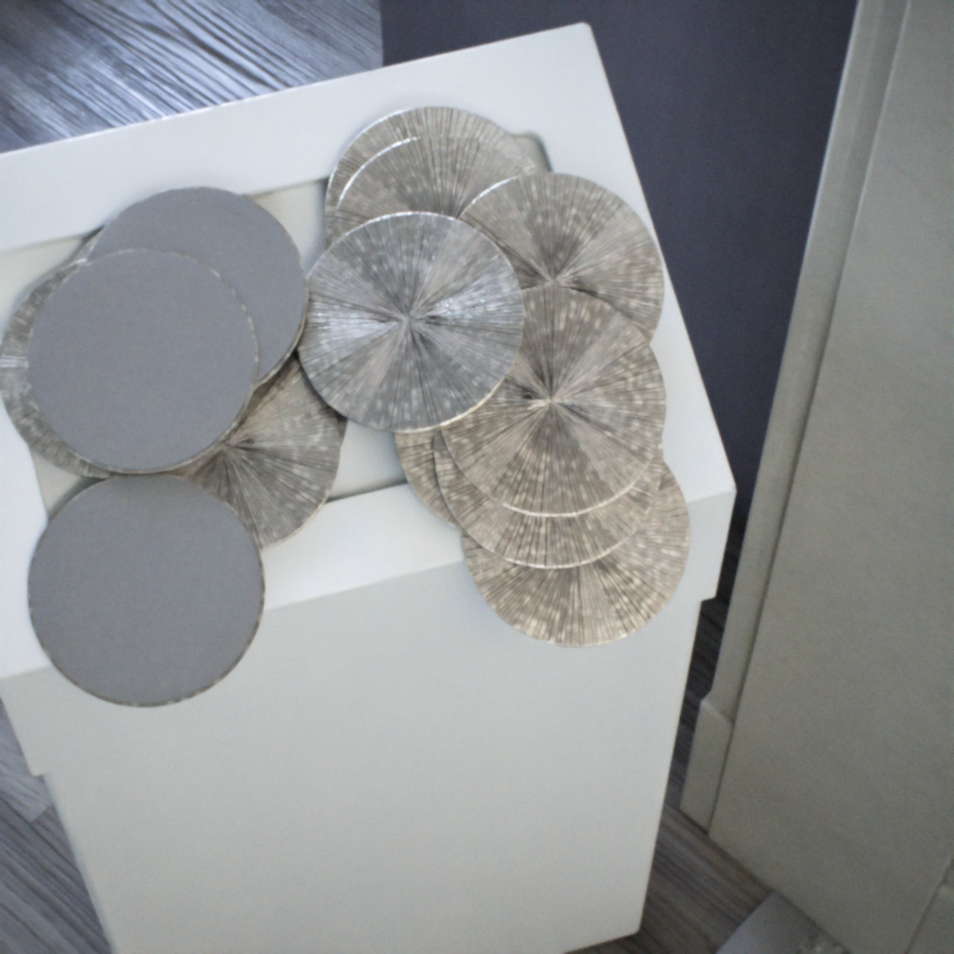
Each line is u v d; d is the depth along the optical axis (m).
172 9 1.867
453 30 1.420
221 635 0.895
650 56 1.284
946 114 0.805
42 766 0.965
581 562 0.911
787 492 1.077
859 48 0.824
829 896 1.346
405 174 0.944
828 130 1.210
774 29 1.187
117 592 0.897
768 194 1.289
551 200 0.938
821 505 1.050
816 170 1.241
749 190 1.300
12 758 1.472
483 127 0.956
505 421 0.913
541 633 0.912
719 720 1.299
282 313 0.919
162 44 1.844
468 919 1.280
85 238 0.946
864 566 1.058
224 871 1.122
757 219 1.313
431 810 1.132
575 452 0.914
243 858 1.115
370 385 0.913
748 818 1.358
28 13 1.869
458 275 0.920
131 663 0.892
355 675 0.977
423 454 0.914
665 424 0.937
